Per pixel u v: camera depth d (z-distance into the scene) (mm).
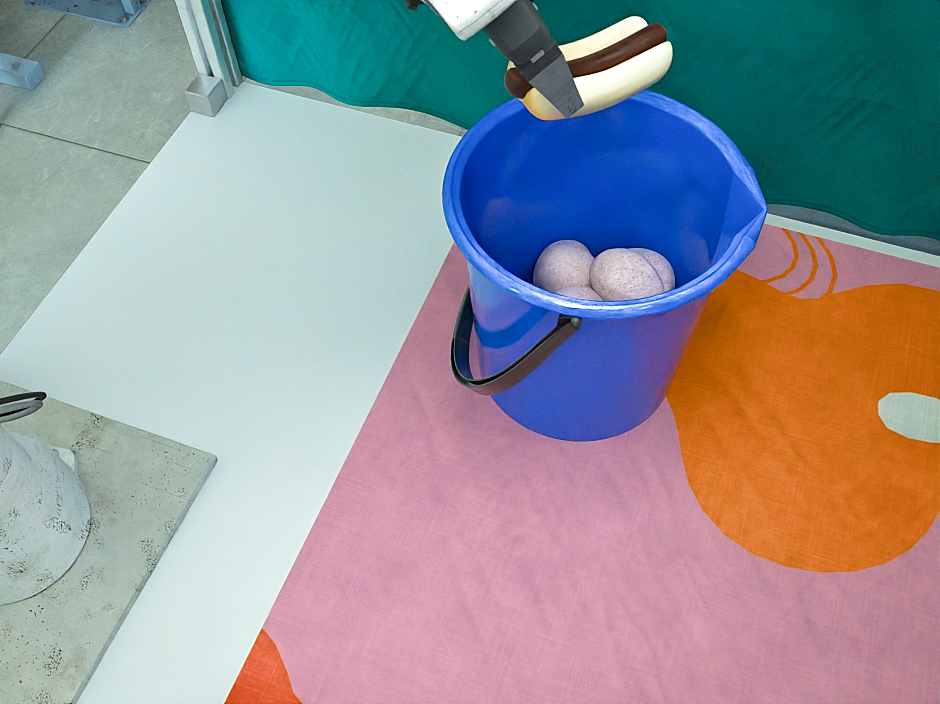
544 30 605
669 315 773
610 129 897
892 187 1051
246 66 1270
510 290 740
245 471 948
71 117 2319
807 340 1025
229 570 889
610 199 968
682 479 933
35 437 870
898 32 916
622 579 876
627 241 1003
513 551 893
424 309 1058
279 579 883
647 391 896
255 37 1214
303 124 1234
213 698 822
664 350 832
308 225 1134
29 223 2122
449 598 869
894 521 904
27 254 2070
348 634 851
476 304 867
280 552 898
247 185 1173
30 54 2459
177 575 887
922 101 957
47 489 848
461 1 522
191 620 862
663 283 938
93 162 2228
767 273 1078
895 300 1053
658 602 863
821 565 880
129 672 836
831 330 1032
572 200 976
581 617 856
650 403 933
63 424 970
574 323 725
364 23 1138
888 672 824
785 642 840
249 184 1174
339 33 1160
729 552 889
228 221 1140
